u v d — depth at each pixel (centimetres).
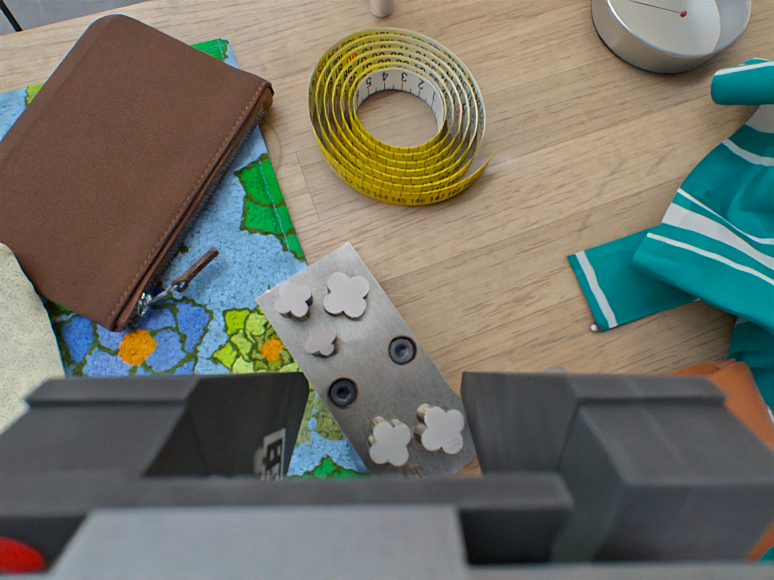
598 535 5.5
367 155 19.3
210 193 18.3
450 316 19.0
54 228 17.1
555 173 20.8
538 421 7.6
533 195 20.5
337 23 21.7
